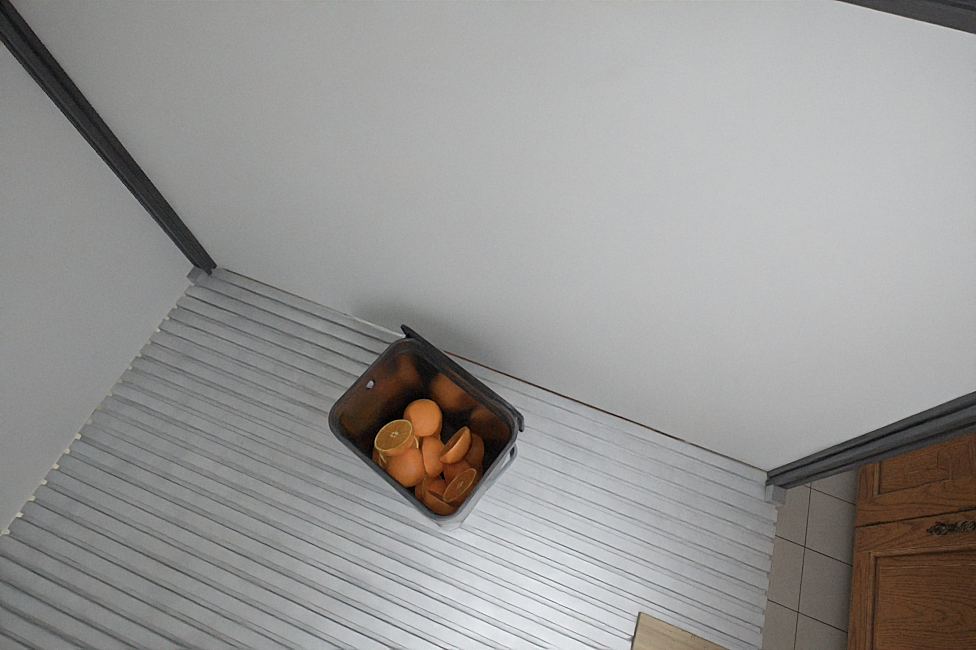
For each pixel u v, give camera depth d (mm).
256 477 1018
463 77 505
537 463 1038
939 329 552
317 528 969
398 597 922
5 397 870
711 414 918
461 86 515
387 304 1039
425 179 660
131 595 918
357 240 862
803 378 721
